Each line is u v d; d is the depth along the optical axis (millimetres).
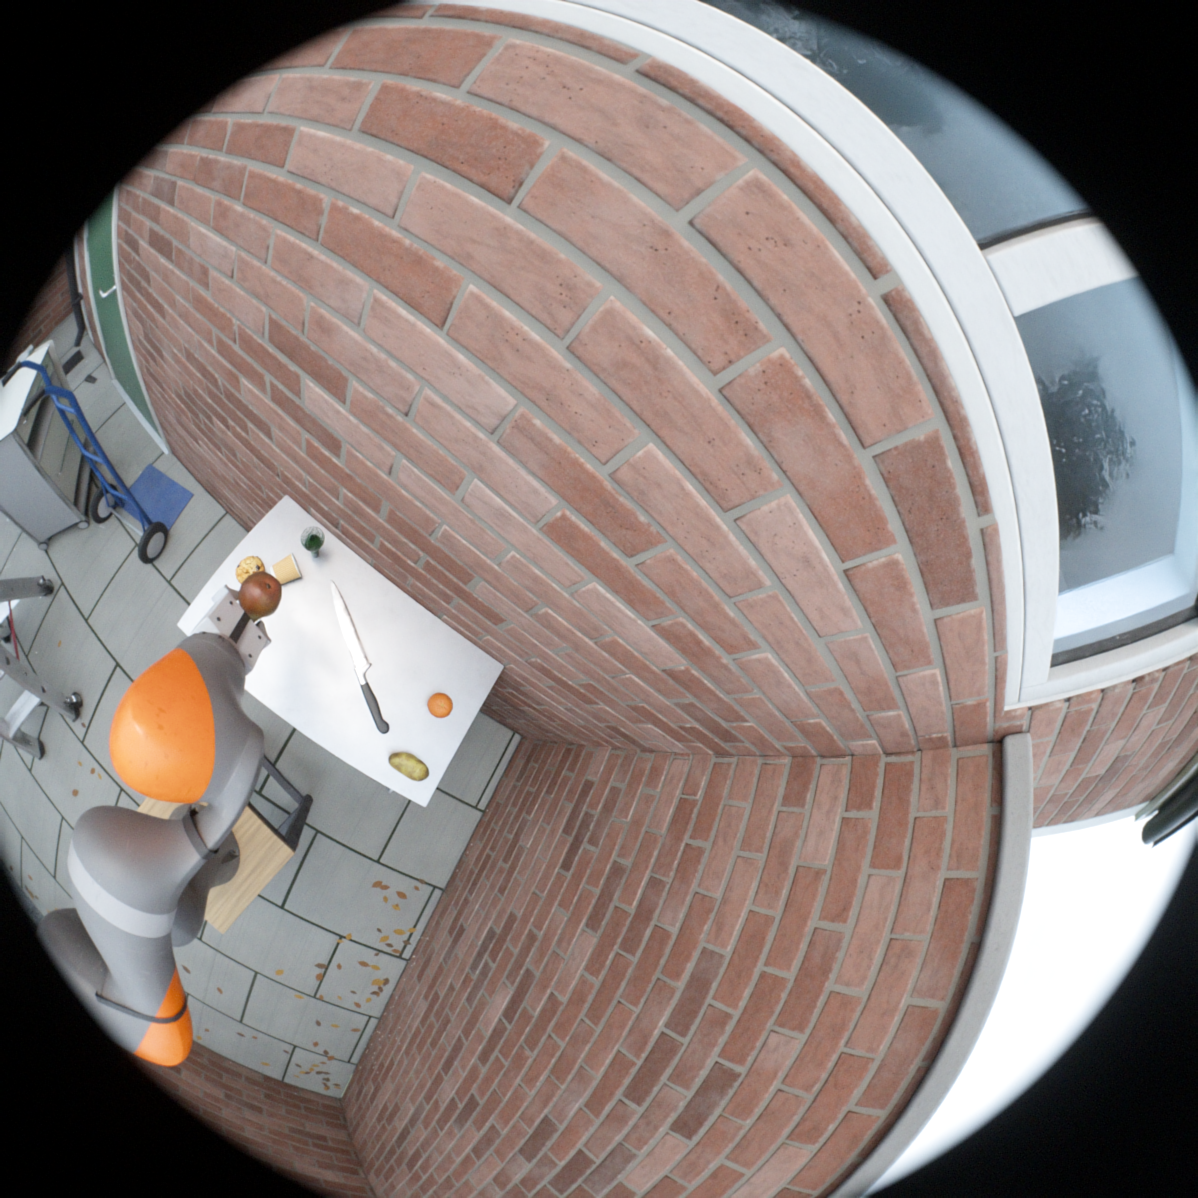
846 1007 302
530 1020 657
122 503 788
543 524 485
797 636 452
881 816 514
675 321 226
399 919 1263
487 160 139
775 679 547
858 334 172
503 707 1489
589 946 763
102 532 719
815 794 655
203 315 303
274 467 658
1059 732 299
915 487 235
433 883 1418
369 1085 594
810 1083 214
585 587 561
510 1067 538
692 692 695
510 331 275
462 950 1050
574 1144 260
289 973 832
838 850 537
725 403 267
